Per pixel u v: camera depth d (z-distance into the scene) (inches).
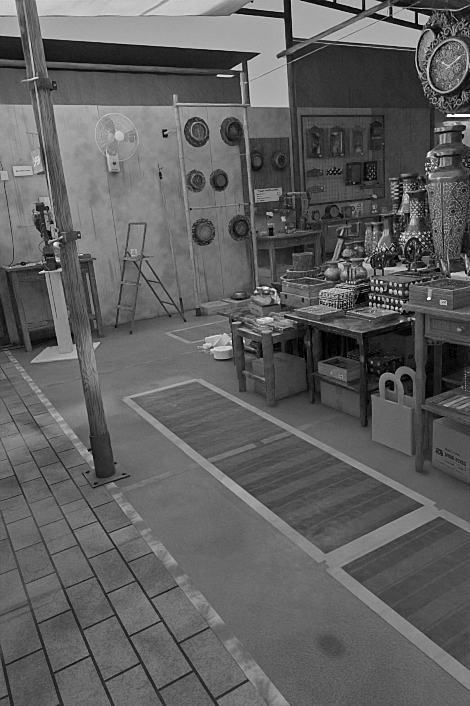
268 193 254.33
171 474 98.67
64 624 64.96
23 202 201.08
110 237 220.43
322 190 268.43
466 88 146.42
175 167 228.82
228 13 221.62
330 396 122.30
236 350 134.28
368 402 116.03
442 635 58.78
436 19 165.71
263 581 69.39
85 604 67.96
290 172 258.35
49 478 101.08
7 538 83.34
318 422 115.43
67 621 65.40
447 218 118.31
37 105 81.76
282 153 252.34
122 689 55.54
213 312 231.48
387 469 94.08
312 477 93.49
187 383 147.35
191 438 112.96
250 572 71.26
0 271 201.68
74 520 86.64
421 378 87.20
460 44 143.74
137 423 123.26
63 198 86.03
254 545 76.69
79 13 190.88
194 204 236.63
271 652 58.53
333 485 90.39
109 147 203.66
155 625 63.60
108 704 53.99
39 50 80.20
